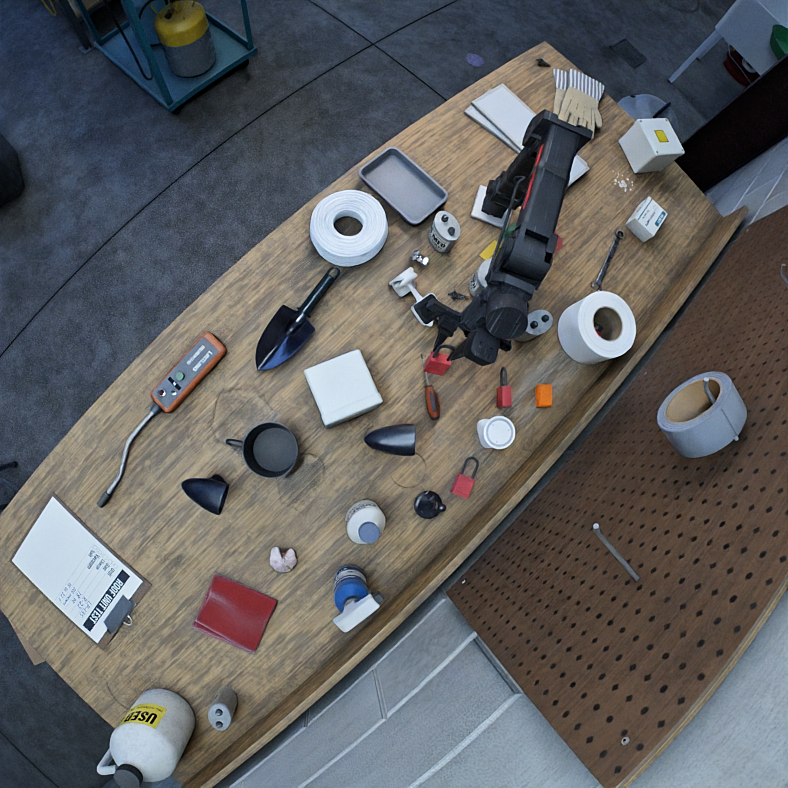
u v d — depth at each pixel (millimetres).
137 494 969
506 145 1144
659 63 2346
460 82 2133
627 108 1809
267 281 1040
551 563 670
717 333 779
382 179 1089
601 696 387
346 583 872
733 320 757
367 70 2075
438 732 563
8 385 1752
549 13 2266
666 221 1193
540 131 695
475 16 2192
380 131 2054
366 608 768
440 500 1039
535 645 537
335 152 2018
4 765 1565
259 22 2029
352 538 874
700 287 1103
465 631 749
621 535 583
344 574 936
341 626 766
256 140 1977
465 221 1110
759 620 312
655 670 362
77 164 1859
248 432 928
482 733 501
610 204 1171
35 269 1803
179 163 1924
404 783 511
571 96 1166
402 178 1095
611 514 643
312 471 1022
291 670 981
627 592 484
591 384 1120
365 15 2106
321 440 1030
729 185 1638
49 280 1810
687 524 488
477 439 1073
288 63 2028
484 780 427
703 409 582
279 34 2036
